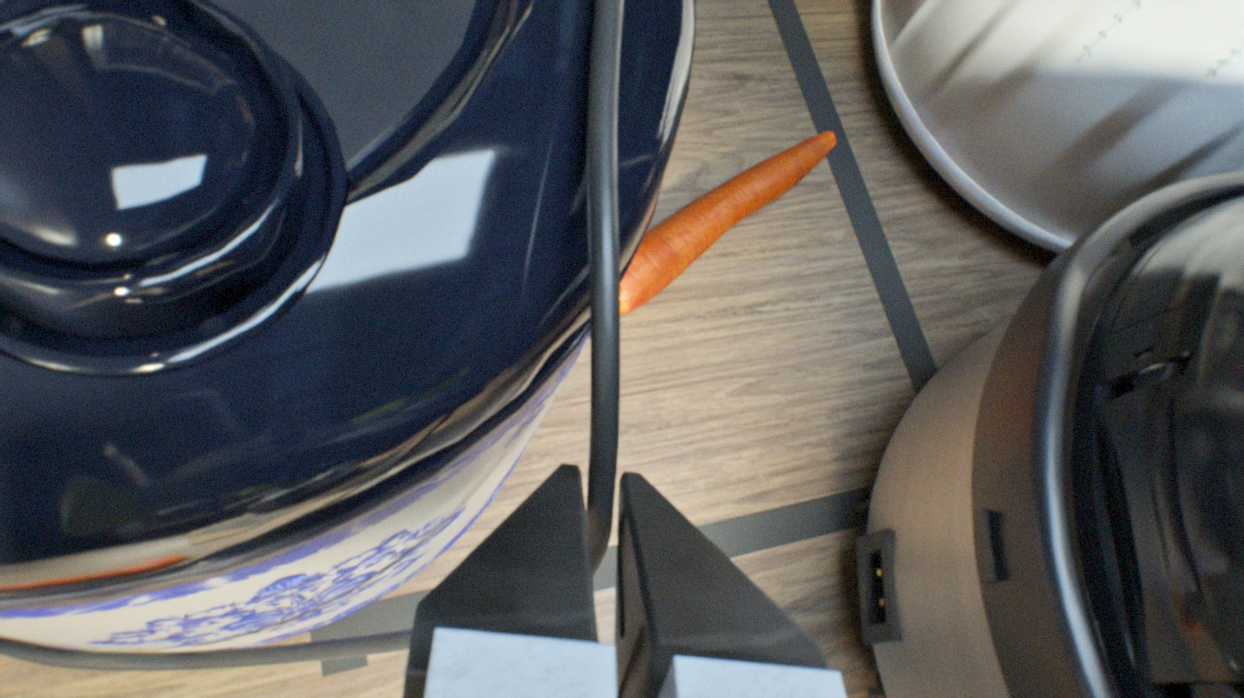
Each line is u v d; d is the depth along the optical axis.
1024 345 0.300
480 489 0.274
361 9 0.178
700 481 0.426
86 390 0.137
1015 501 0.275
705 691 0.115
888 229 0.505
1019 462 0.277
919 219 0.512
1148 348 0.269
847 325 0.476
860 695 0.409
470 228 0.162
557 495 0.166
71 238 0.127
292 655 0.262
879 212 0.507
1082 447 0.278
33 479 0.136
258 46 0.145
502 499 0.401
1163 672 0.243
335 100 0.169
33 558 0.140
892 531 0.377
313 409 0.150
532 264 0.168
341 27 0.175
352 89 0.171
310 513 0.163
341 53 0.173
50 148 0.127
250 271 0.142
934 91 0.472
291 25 0.173
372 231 0.153
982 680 0.315
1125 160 0.423
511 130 0.168
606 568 0.401
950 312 0.495
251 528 0.154
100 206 0.127
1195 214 0.327
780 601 0.415
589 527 0.175
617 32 0.176
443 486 0.205
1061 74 0.410
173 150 0.132
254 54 0.148
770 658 0.132
